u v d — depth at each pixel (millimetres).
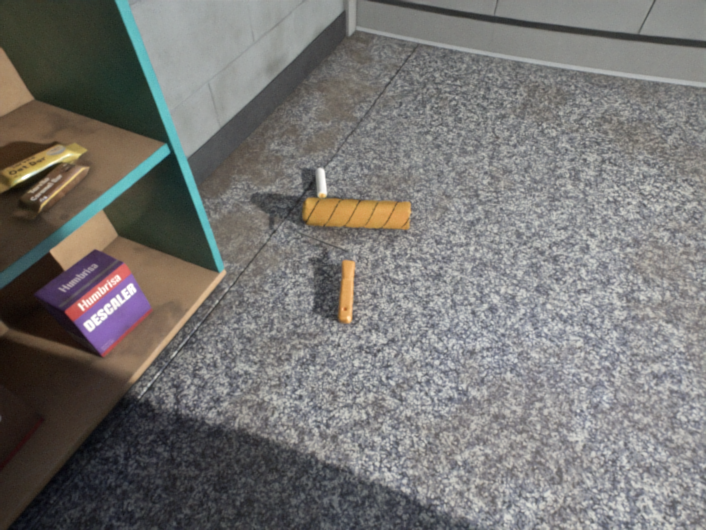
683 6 1417
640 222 1217
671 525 797
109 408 852
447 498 810
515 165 1367
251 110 1435
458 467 841
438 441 868
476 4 1604
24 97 833
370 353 980
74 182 699
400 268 1126
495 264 1133
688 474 845
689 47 1530
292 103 1580
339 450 858
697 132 1440
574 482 830
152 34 1043
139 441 874
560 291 1082
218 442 869
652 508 811
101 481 835
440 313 1044
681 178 1317
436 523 788
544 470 840
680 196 1274
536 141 1436
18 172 694
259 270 1124
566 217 1232
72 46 712
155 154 762
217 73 1265
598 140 1431
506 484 825
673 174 1328
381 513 796
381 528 783
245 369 959
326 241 1184
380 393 925
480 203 1269
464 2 1615
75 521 801
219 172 1355
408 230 1207
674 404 919
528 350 986
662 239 1180
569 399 921
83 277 831
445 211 1250
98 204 696
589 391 932
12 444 786
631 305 1058
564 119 1502
